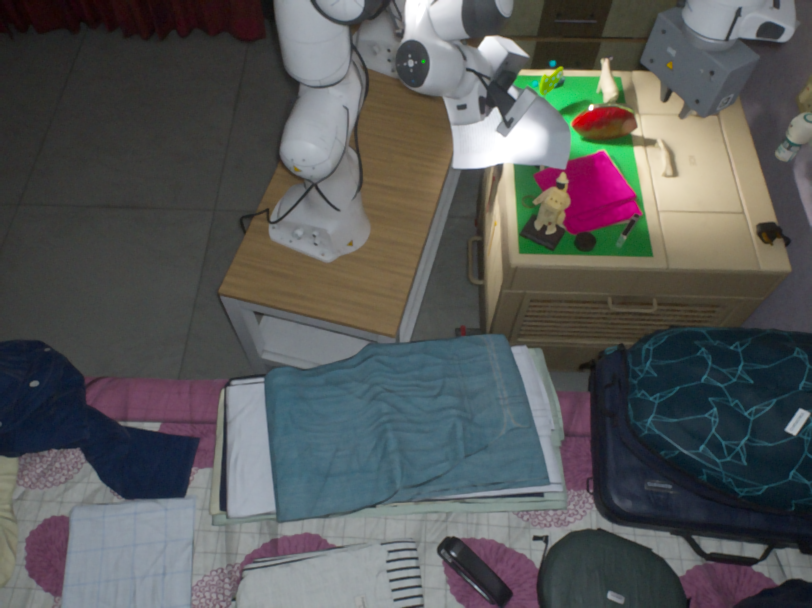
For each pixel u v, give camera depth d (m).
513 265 1.304
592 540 1.046
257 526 1.116
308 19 0.970
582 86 1.531
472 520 1.120
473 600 1.061
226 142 2.205
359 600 1.036
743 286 1.340
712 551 1.097
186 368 1.806
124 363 1.814
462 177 2.130
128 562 1.081
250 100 2.298
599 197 1.354
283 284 1.418
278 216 1.436
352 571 1.054
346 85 1.145
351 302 1.395
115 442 1.168
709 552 1.096
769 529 1.032
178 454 1.171
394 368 1.165
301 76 1.061
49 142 2.206
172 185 2.116
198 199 2.089
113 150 2.188
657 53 0.943
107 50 2.422
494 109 1.423
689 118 1.483
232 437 1.107
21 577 1.079
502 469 1.097
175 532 1.102
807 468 0.928
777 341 1.017
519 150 1.426
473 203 2.078
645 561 1.031
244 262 1.445
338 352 1.661
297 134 1.114
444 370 1.161
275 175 1.565
